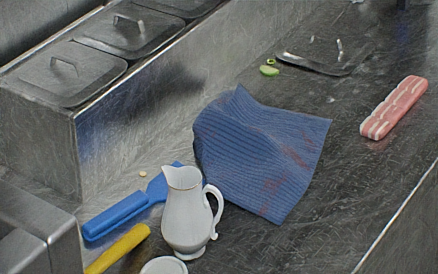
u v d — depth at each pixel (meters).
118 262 1.306
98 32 1.605
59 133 1.407
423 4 1.924
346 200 1.386
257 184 1.425
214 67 1.667
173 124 1.592
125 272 1.287
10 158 1.520
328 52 1.761
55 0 1.631
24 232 0.820
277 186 1.409
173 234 1.266
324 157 1.485
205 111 1.525
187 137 1.565
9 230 0.845
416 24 1.851
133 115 1.492
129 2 1.724
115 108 1.449
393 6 1.927
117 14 1.614
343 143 1.514
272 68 1.730
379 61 1.735
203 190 1.257
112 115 1.446
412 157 1.466
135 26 1.614
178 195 1.253
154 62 1.512
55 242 0.814
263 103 1.639
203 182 1.445
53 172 1.453
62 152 1.419
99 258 1.256
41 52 1.575
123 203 1.389
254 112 1.592
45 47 1.584
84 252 1.330
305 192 1.410
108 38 1.583
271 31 1.815
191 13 1.648
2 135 1.511
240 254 1.300
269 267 1.273
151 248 1.326
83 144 1.401
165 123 1.571
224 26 1.669
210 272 1.273
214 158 1.481
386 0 1.954
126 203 1.389
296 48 1.784
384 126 1.521
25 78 1.485
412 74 1.685
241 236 1.334
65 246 0.827
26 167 1.498
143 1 1.707
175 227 1.263
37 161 1.472
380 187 1.407
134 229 1.329
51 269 0.822
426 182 1.430
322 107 1.613
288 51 1.776
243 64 1.749
